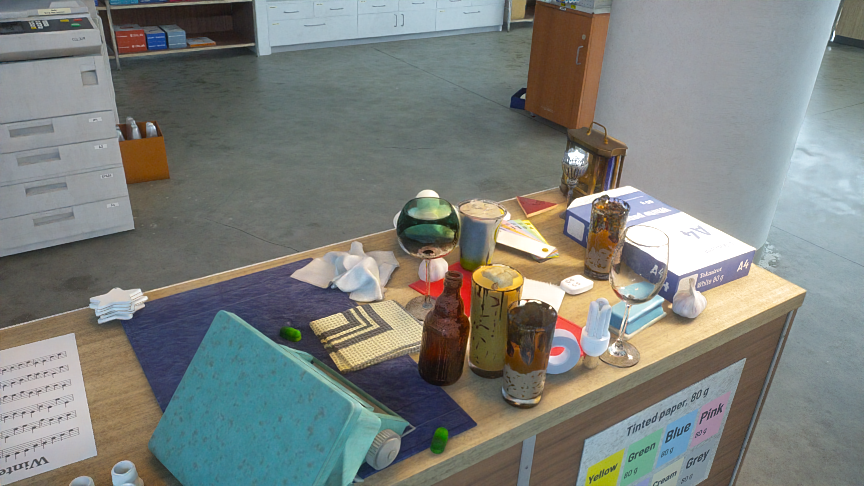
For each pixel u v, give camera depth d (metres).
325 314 1.171
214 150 4.242
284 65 6.105
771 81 2.664
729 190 2.878
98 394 0.981
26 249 3.013
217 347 0.865
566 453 1.078
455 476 0.937
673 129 2.813
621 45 2.900
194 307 1.174
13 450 0.881
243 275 1.279
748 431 1.464
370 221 3.471
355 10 6.717
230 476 0.789
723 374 1.269
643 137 2.905
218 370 0.851
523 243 1.403
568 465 1.098
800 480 2.066
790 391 2.429
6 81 2.694
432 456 0.902
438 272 1.252
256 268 1.303
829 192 4.036
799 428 2.265
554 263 1.364
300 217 3.480
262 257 3.112
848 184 4.157
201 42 6.115
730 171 2.835
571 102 4.621
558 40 4.590
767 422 2.284
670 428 1.242
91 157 2.987
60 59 2.764
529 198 1.607
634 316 1.147
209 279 1.262
